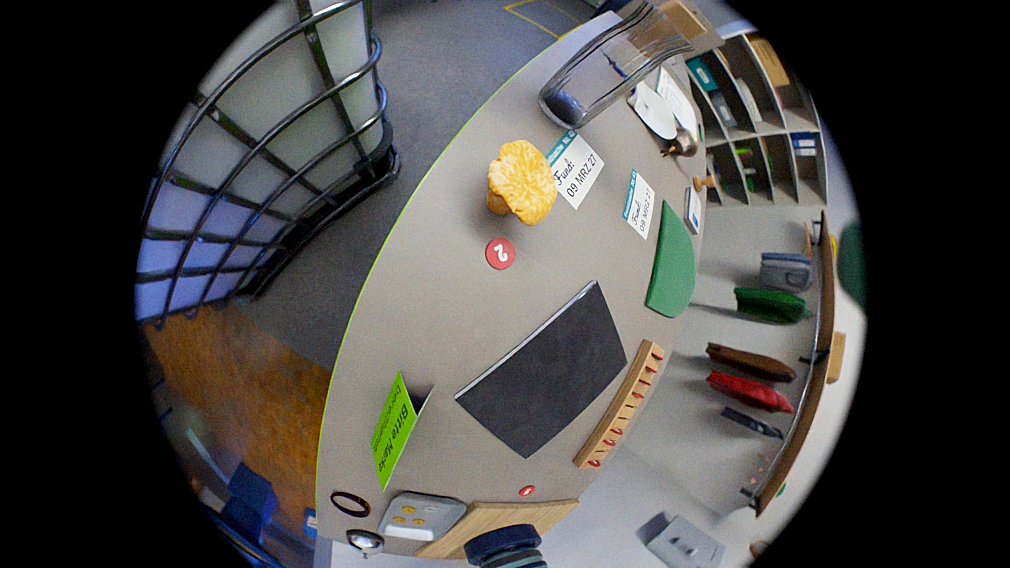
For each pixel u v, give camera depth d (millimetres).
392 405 186
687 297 378
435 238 202
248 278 541
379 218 946
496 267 224
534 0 902
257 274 644
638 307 320
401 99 856
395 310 197
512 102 206
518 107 210
